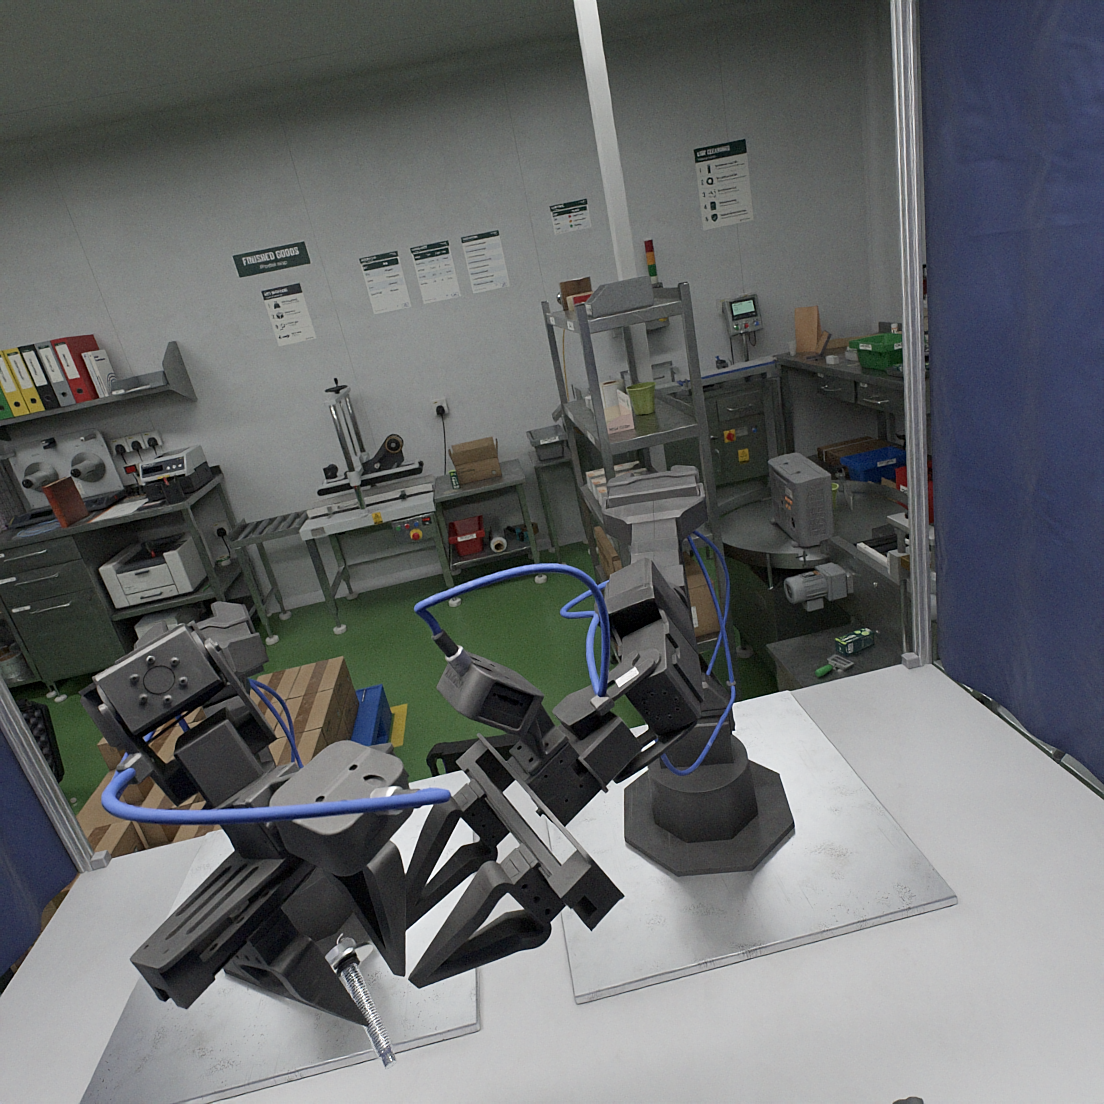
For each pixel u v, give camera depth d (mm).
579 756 424
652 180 3933
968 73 784
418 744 2775
